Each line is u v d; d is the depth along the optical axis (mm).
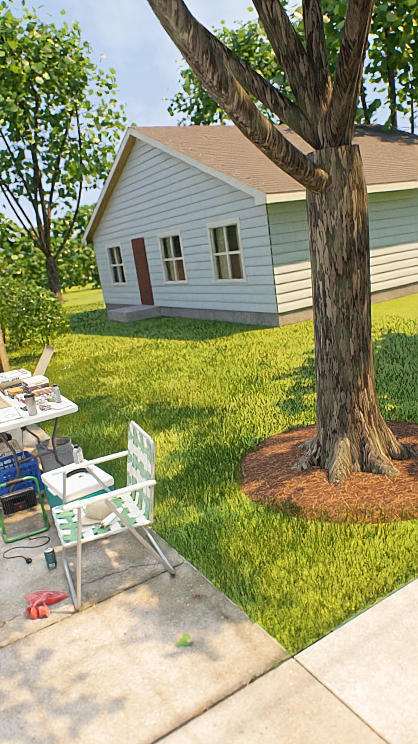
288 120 3791
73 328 15811
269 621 2686
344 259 3804
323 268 3887
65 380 8711
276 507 3689
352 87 3456
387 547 3142
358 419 4058
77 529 2861
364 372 4028
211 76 2914
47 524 3967
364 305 3933
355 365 3995
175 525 3668
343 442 4085
